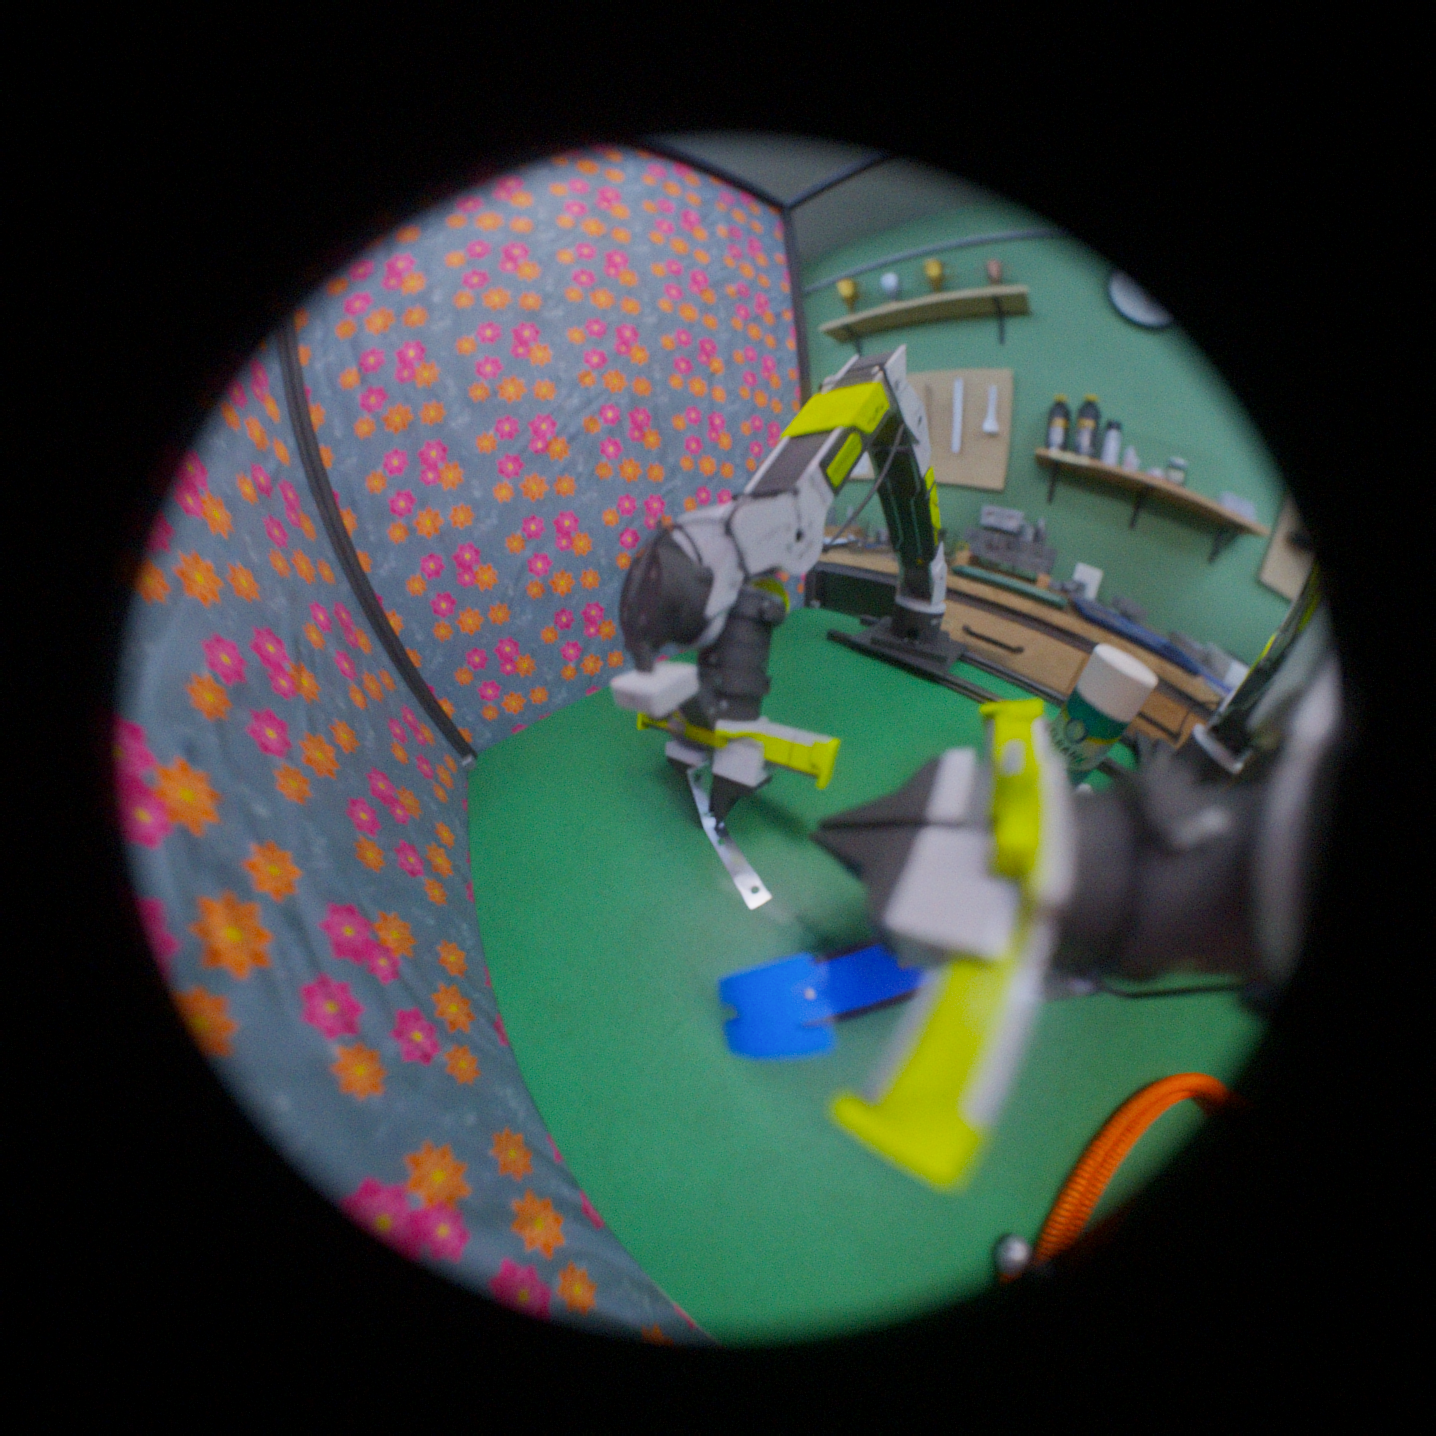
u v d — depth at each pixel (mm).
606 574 413
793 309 245
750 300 213
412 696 283
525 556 323
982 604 626
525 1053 126
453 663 324
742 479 452
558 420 239
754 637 202
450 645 310
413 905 140
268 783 57
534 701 438
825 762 193
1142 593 450
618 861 258
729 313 223
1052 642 510
